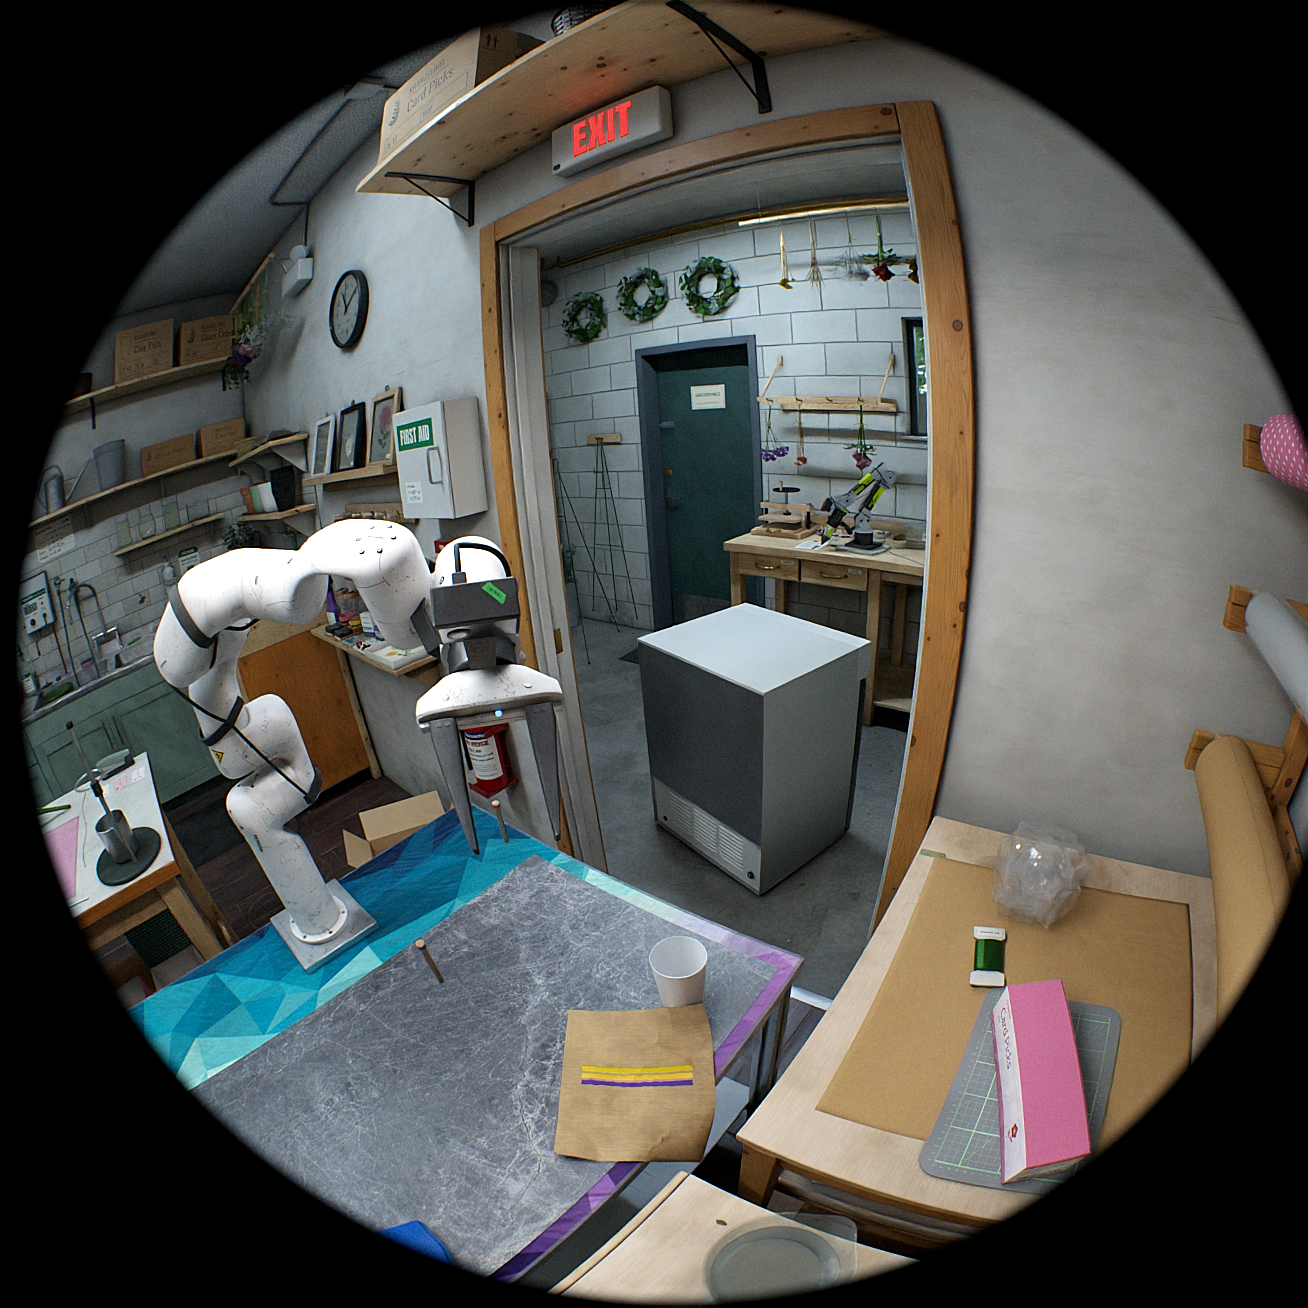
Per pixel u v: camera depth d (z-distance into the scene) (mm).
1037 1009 491
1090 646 759
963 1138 408
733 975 787
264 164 1143
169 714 2225
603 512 4354
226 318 2201
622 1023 709
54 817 882
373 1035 647
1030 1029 468
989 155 540
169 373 2027
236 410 2666
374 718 2564
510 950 841
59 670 1906
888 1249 575
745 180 870
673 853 2215
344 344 1647
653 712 2133
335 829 2331
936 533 848
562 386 4151
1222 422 503
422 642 538
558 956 833
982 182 573
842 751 2003
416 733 2284
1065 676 800
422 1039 657
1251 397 452
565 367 4068
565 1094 589
